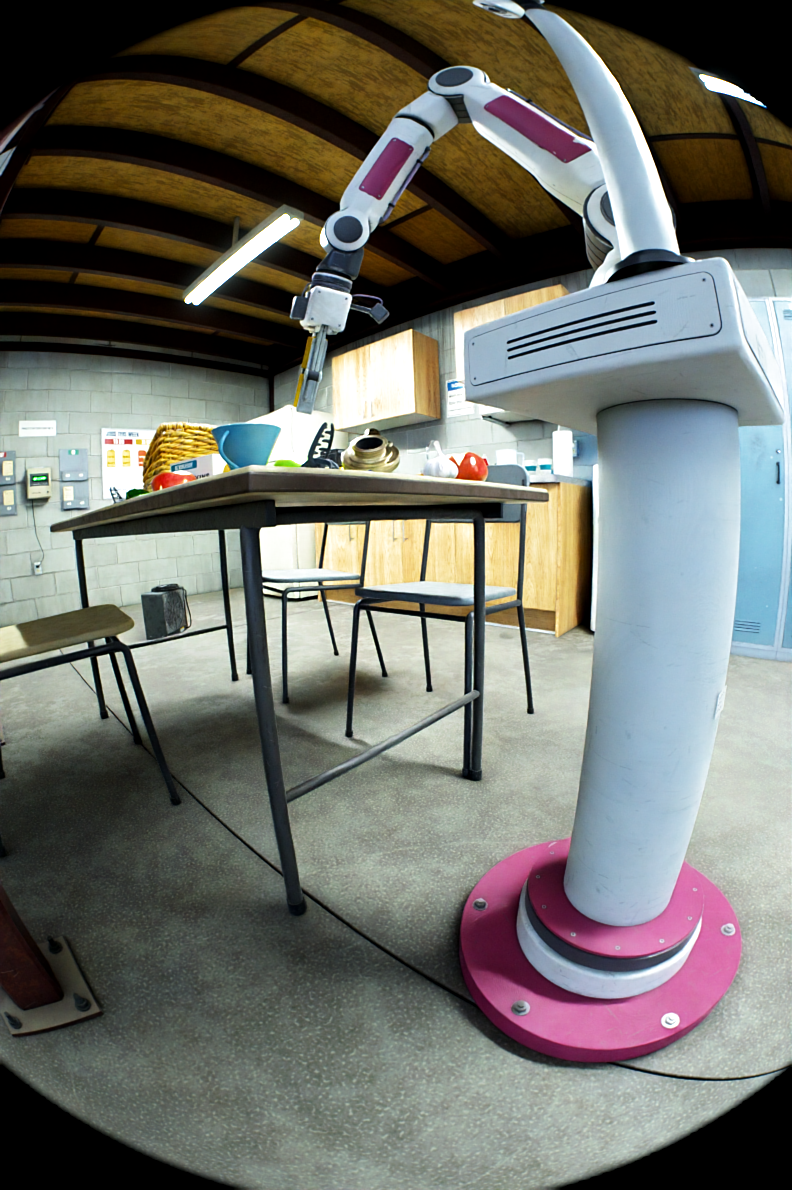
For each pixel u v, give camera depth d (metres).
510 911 0.655
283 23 0.699
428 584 1.521
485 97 0.413
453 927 0.677
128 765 1.204
